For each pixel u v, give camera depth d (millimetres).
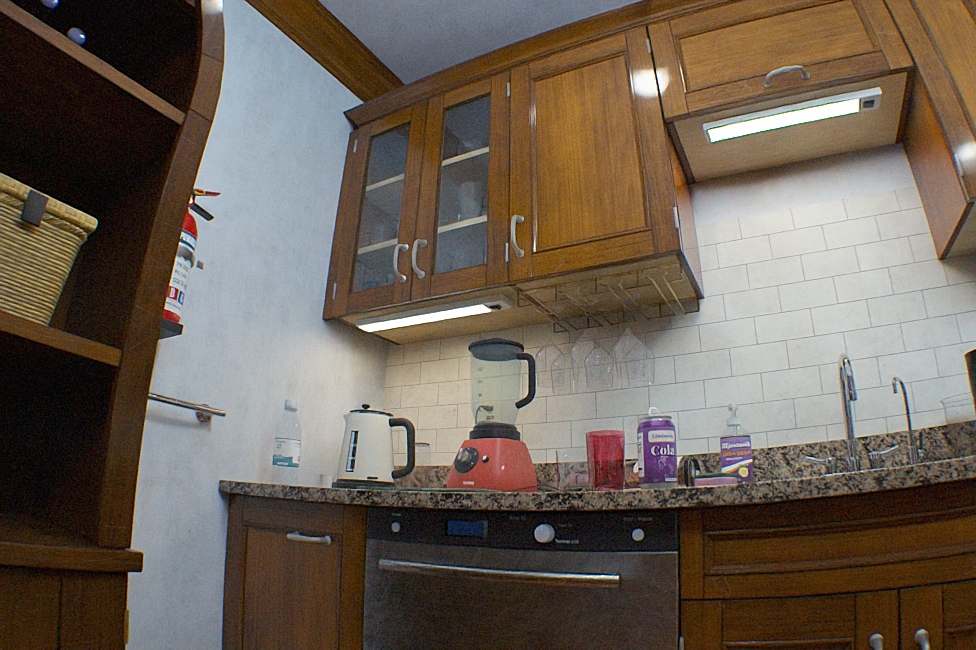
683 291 1430
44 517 813
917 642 571
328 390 1669
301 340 1602
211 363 1310
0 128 813
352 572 1042
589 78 1491
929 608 580
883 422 1158
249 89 1526
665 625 750
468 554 939
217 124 1410
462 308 1513
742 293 1430
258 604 1143
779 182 1475
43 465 866
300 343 1596
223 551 1231
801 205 1425
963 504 602
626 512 838
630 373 1515
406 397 1851
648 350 1511
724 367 1395
